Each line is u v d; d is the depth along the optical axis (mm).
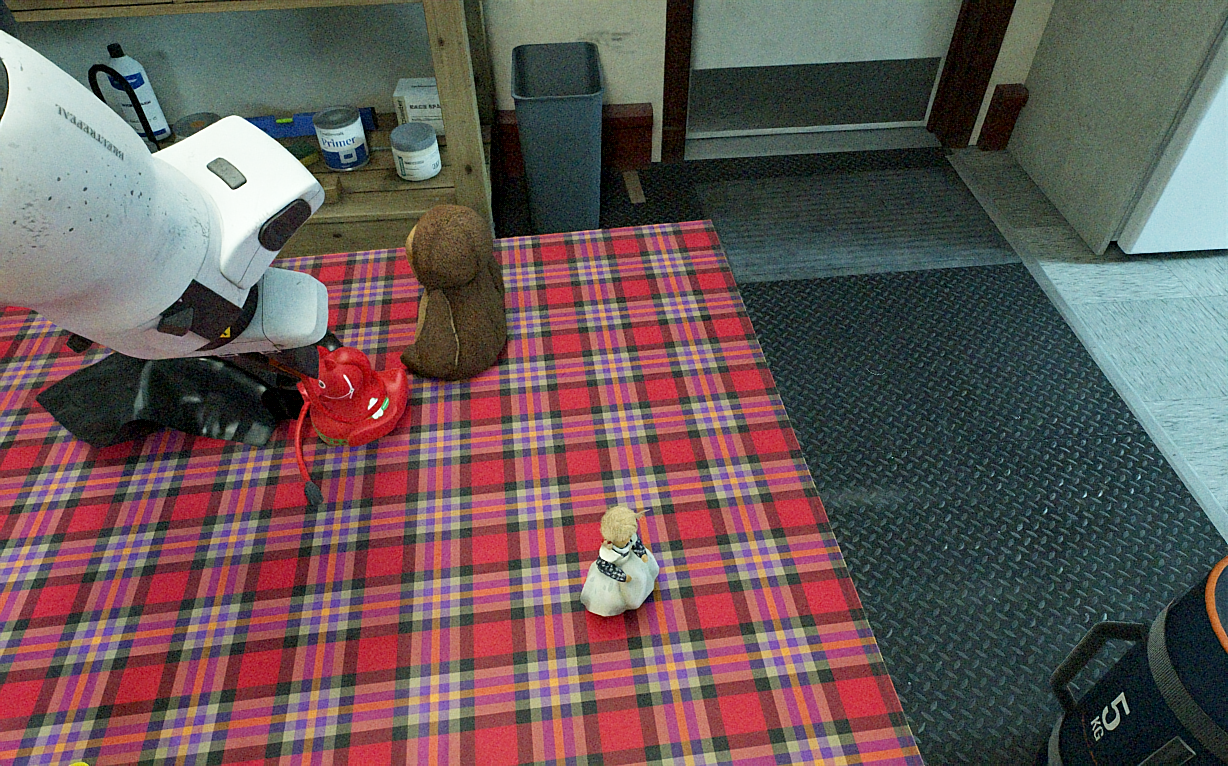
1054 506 1472
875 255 2006
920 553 1408
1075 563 1387
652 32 2092
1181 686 823
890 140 2411
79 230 291
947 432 1602
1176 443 1570
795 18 2198
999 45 2161
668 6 2031
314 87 2135
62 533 640
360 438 673
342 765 510
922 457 1559
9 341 805
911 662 1269
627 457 682
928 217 2118
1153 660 869
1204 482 1503
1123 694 922
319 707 536
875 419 1631
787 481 660
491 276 738
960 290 1913
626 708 531
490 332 731
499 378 752
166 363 684
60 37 2002
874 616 1326
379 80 2134
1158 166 1804
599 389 739
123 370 765
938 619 1319
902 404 1658
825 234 2074
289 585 602
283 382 685
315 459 688
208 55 2057
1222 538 1416
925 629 1307
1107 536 1424
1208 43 1624
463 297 701
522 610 583
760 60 2276
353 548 624
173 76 2089
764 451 683
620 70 2159
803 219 2124
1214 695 793
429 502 653
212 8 1454
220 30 2016
